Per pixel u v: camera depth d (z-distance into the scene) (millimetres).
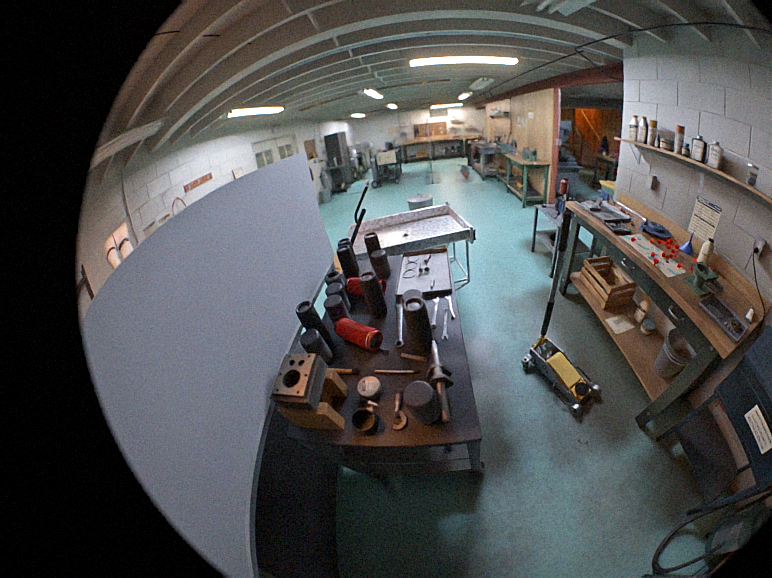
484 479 987
